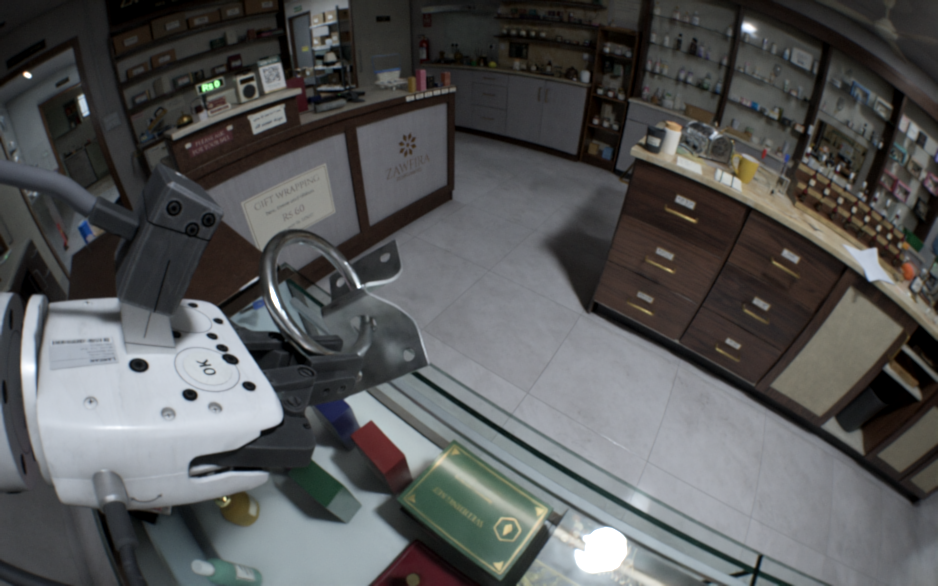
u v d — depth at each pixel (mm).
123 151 2102
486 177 3046
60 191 54
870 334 687
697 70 2274
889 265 628
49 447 51
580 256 2152
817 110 1490
